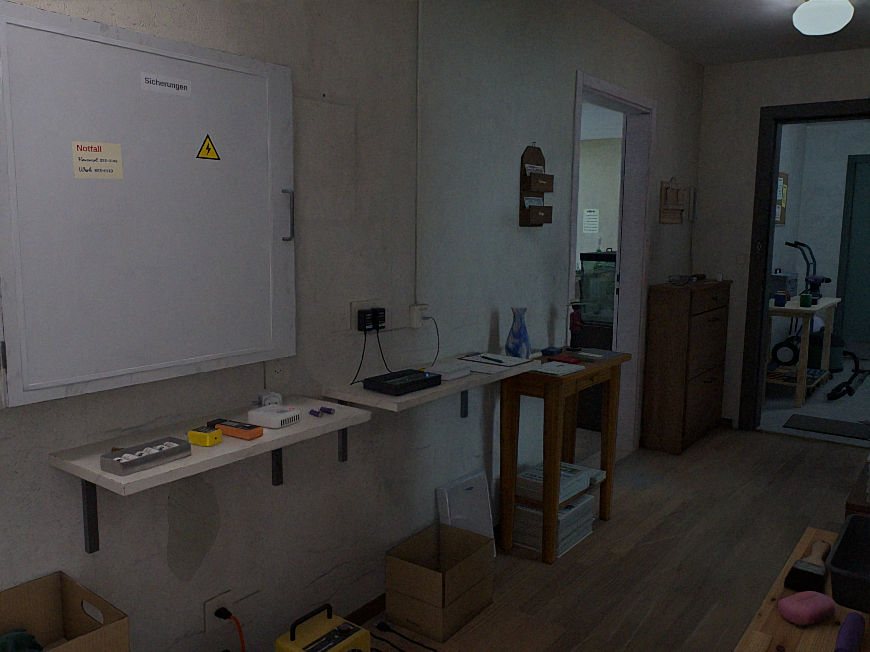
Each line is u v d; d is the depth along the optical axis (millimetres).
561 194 3366
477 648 2342
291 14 2004
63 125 1389
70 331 1436
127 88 1484
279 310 1862
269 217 1807
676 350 4279
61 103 1383
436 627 2372
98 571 1697
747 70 4661
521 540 3079
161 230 1575
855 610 1144
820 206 7579
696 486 3821
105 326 1493
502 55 2865
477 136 2778
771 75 4581
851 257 7461
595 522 3344
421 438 2665
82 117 1417
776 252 6995
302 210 2101
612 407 3274
